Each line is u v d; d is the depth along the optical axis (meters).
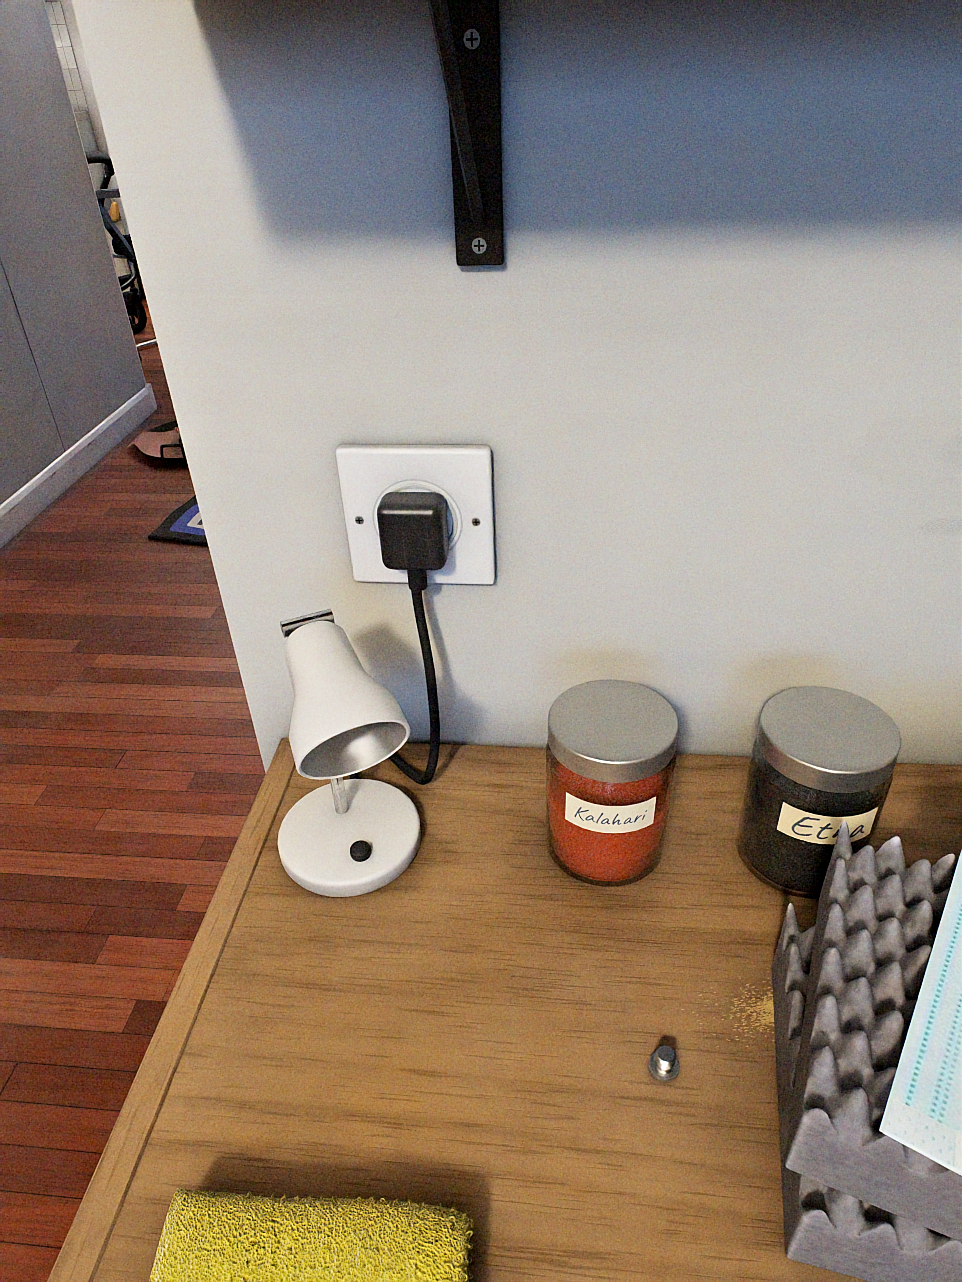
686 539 0.481
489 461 0.457
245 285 0.425
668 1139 0.371
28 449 2.687
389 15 0.355
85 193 2.954
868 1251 0.314
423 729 0.584
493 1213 0.351
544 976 0.437
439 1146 0.373
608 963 0.442
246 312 0.432
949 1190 0.280
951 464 0.440
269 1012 0.427
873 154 0.366
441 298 0.419
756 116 0.362
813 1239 0.319
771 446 0.445
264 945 0.459
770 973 0.434
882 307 0.401
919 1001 0.309
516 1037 0.411
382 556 0.471
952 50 0.343
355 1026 0.419
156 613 2.225
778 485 0.457
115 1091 1.211
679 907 0.468
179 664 2.038
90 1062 1.247
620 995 0.427
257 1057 0.408
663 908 0.468
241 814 1.635
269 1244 0.319
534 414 0.448
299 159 0.390
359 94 0.373
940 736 0.542
